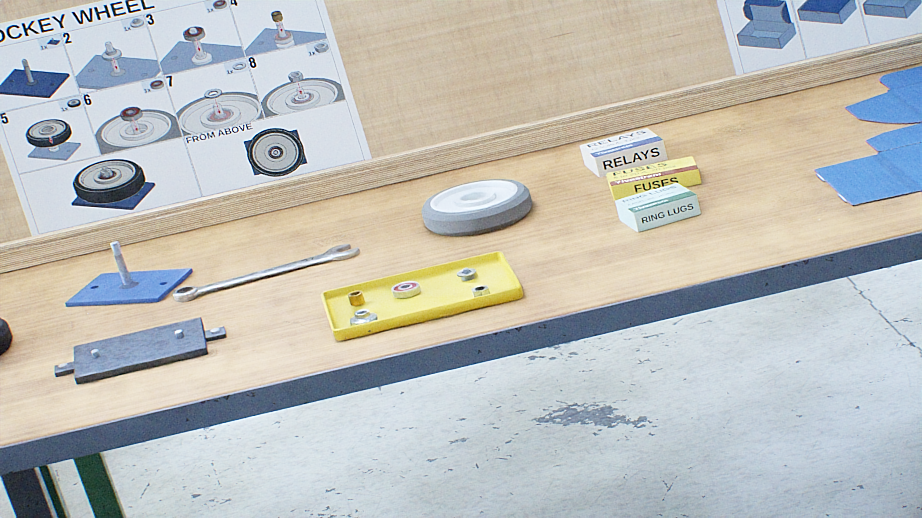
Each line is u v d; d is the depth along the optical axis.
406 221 2.872
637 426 4.176
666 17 3.027
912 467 3.831
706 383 4.289
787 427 4.057
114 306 2.790
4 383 2.625
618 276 2.568
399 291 2.620
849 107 2.942
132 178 2.992
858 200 2.635
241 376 2.510
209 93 2.981
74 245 2.984
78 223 2.996
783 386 4.214
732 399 4.204
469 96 3.019
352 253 2.788
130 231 2.988
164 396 2.499
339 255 2.785
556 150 3.016
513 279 2.595
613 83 3.037
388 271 2.722
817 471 3.883
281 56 2.982
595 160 2.876
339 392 2.493
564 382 4.416
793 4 3.041
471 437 4.268
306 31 2.979
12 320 2.814
